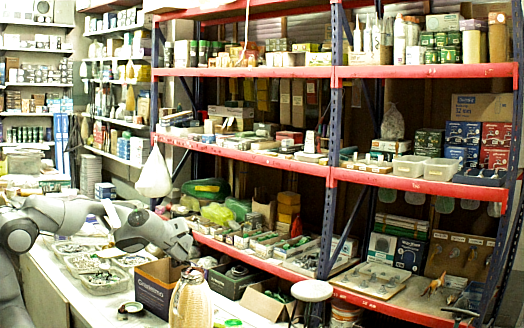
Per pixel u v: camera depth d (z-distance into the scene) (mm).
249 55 3509
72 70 6008
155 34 4439
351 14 3505
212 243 3539
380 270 2658
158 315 1594
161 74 4291
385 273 2594
